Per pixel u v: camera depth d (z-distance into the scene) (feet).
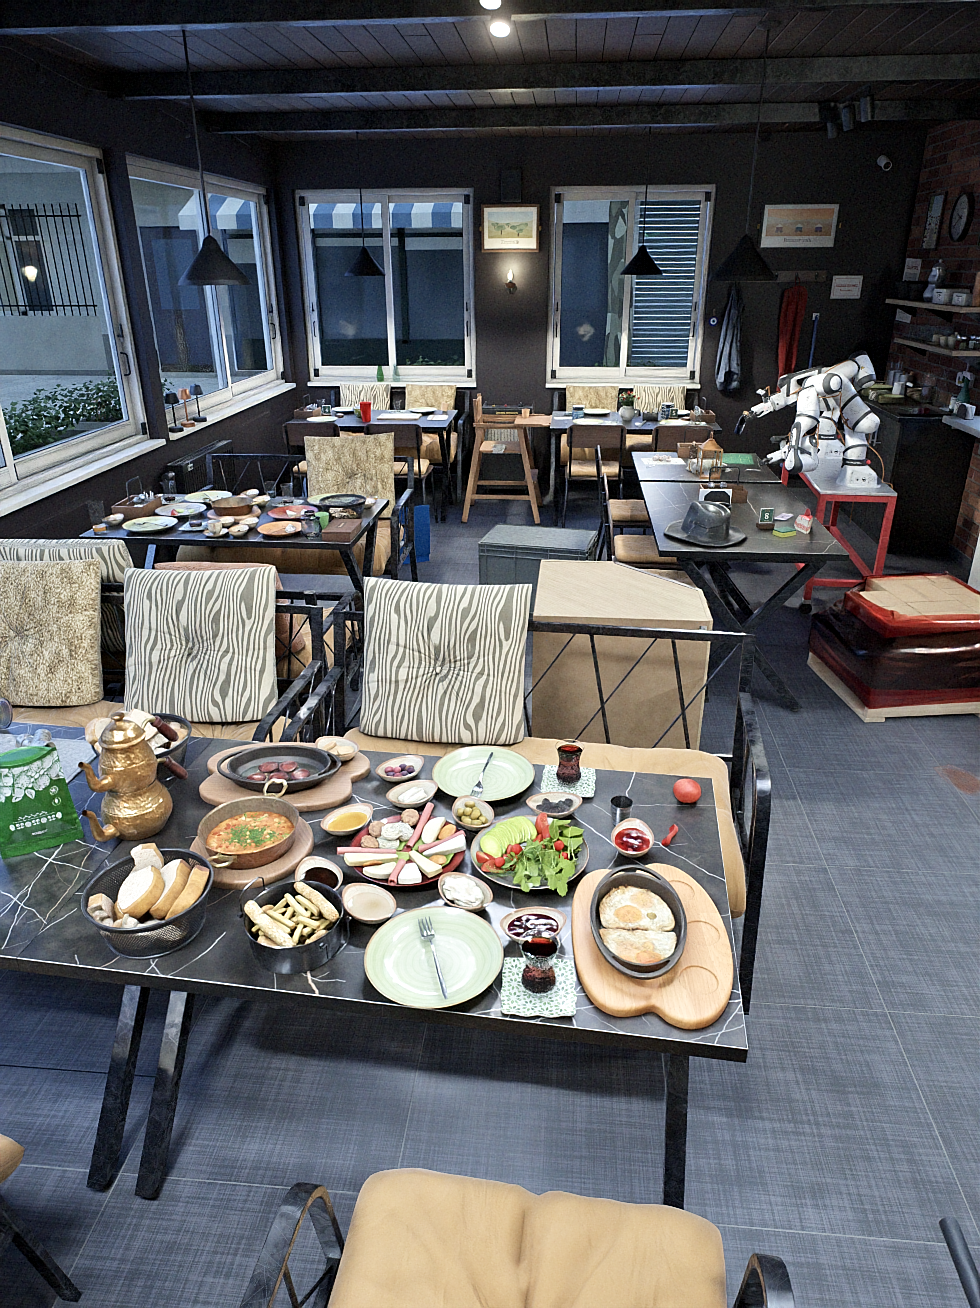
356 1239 4.244
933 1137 6.398
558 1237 4.185
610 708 10.011
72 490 13.893
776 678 12.250
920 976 7.839
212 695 8.743
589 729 10.150
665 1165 5.599
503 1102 6.682
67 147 13.790
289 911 4.854
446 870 5.360
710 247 22.666
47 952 4.819
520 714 8.436
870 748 11.512
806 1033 7.266
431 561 18.823
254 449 21.830
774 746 11.571
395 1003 4.475
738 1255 5.645
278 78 14.192
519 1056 7.068
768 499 13.932
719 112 17.446
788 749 11.498
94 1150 6.065
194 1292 5.457
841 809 10.234
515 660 8.321
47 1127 6.506
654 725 10.046
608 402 23.693
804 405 14.407
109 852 5.637
